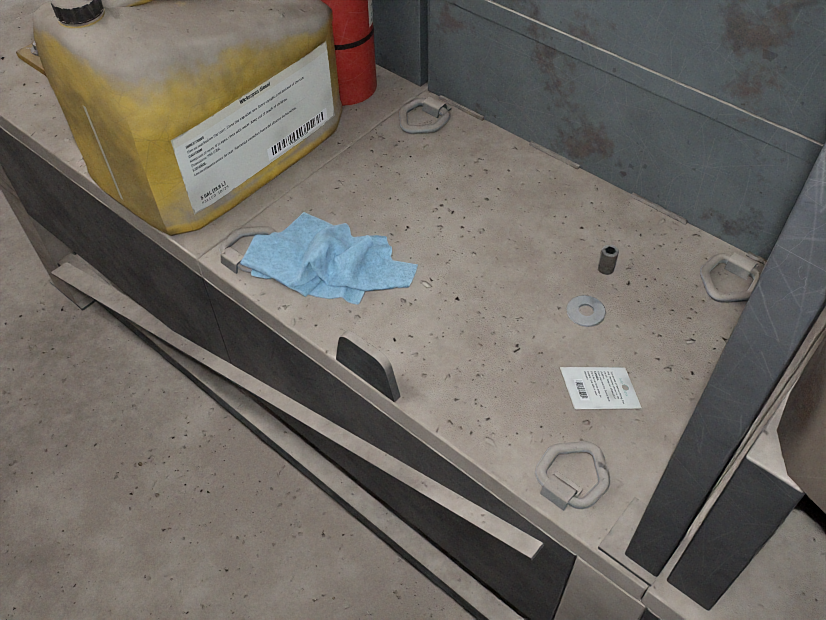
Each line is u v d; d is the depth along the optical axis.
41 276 1.952
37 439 1.674
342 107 1.344
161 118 1.009
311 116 1.228
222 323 1.241
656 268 1.114
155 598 1.467
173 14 1.017
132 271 1.397
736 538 0.710
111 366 1.785
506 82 1.234
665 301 1.078
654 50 1.027
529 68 1.185
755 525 0.680
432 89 1.358
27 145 1.350
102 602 1.464
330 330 1.058
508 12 1.142
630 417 0.969
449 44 1.265
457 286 1.100
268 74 1.106
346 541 1.527
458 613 1.441
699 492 0.696
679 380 1.001
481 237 1.156
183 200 1.120
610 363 1.018
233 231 1.174
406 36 1.320
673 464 0.696
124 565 1.506
